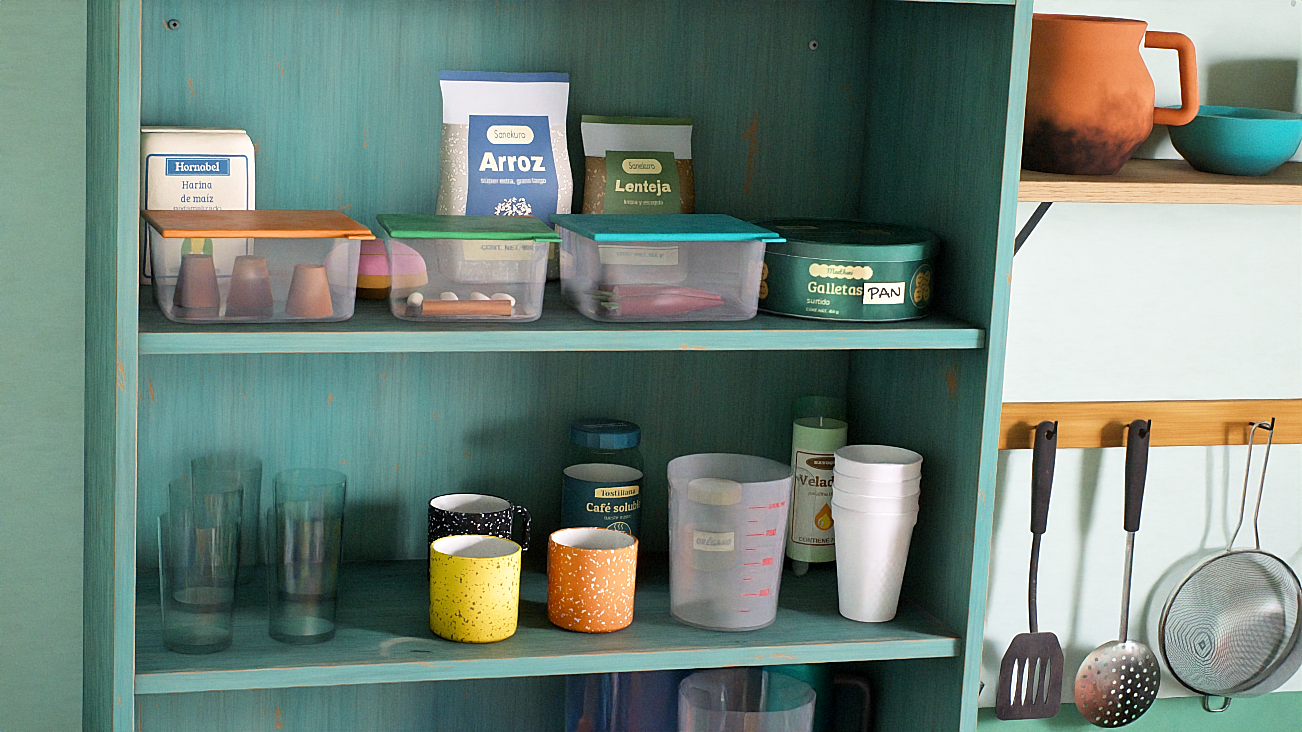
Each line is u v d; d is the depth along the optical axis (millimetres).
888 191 2469
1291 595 2700
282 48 2340
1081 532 2705
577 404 2497
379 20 2362
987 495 2275
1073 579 2713
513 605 2227
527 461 2494
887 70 2469
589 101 2438
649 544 2550
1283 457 2760
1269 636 2802
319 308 2114
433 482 2469
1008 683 2655
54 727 2415
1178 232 2666
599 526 2418
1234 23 2635
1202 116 2476
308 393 2414
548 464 2501
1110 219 2639
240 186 2266
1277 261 2708
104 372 2127
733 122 2486
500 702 2537
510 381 2472
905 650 2292
